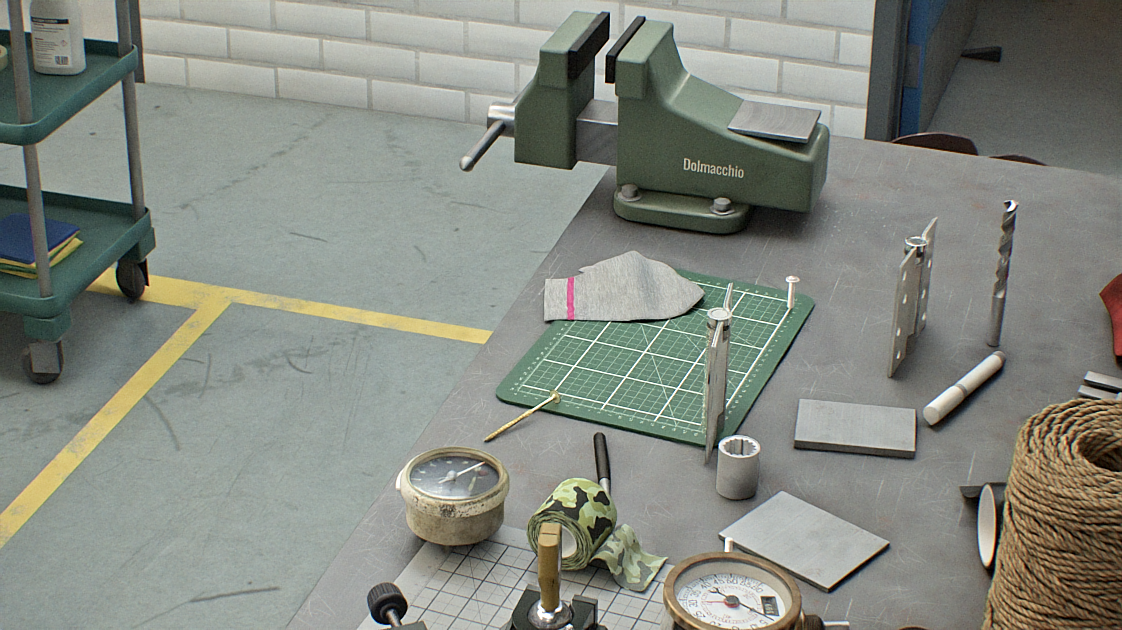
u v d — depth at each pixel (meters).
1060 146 4.523
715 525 1.617
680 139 2.077
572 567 1.549
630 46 2.071
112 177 4.335
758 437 1.735
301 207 4.203
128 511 3.210
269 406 3.501
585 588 1.536
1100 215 2.131
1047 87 4.840
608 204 2.140
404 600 1.458
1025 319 1.924
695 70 4.347
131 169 3.697
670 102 2.071
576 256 2.033
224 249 4.031
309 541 3.145
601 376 1.818
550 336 1.882
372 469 3.328
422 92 4.586
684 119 2.065
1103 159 4.464
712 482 1.673
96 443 3.388
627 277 1.947
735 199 2.089
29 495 3.245
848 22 4.183
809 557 1.570
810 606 1.522
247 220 4.148
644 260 1.983
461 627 1.492
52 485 3.272
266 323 3.763
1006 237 1.821
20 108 3.275
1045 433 1.379
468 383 1.812
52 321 3.458
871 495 1.655
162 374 3.593
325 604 1.521
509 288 3.890
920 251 1.809
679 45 4.333
